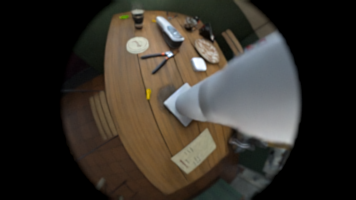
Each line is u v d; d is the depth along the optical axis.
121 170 0.599
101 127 0.335
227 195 0.623
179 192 0.842
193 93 0.130
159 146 0.222
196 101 0.117
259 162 0.933
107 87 0.175
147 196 0.612
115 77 0.188
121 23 0.189
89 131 0.508
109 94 0.177
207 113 0.099
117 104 0.186
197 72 0.314
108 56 0.175
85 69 0.518
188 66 0.300
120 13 0.177
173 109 0.241
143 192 0.615
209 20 0.487
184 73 0.288
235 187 1.229
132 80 0.212
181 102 0.184
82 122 0.468
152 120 0.225
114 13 0.167
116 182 0.493
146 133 0.212
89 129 0.513
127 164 0.663
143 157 0.194
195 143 0.271
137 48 0.221
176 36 0.232
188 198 0.849
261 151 0.941
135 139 0.196
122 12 0.194
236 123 0.060
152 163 0.202
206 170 0.282
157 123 0.231
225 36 0.582
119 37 0.191
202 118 0.126
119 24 0.185
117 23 0.179
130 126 0.196
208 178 1.129
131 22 0.211
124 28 0.198
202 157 0.277
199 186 1.020
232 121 0.065
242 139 0.271
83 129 0.460
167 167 0.218
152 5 0.242
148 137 0.213
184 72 0.289
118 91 0.191
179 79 0.277
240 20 0.421
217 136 0.323
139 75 0.222
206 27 0.309
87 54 0.284
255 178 1.142
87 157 0.389
